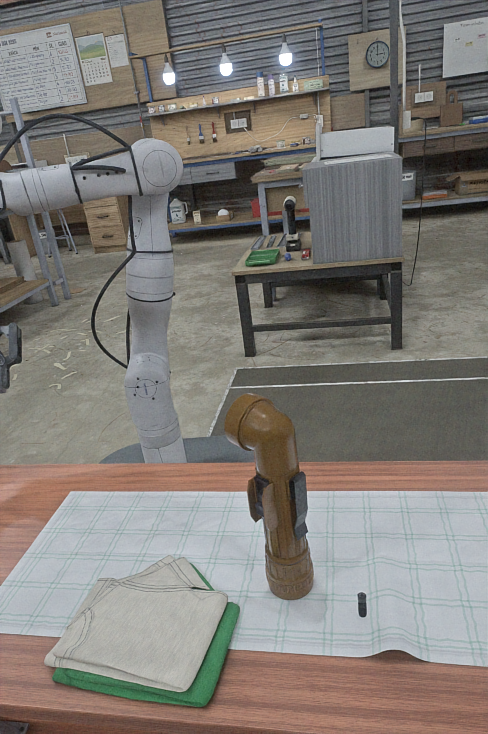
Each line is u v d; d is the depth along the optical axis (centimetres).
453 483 64.7
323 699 42.5
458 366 220.6
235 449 135.0
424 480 65.9
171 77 528.0
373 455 170.3
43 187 85.3
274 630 48.8
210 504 66.7
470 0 504.7
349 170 222.9
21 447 211.5
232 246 538.8
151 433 110.2
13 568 60.8
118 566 58.8
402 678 43.3
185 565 56.6
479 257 383.7
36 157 630.0
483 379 207.6
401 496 63.6
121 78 576.0
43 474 78.2
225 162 531.7
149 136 598.6
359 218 230.6
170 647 46.6
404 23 521.0
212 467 74.3
